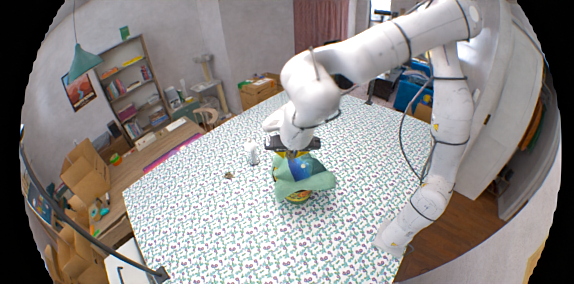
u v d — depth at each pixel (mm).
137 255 655
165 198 748
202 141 1082
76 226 194
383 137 1025
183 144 1340
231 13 2043
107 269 536
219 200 745
